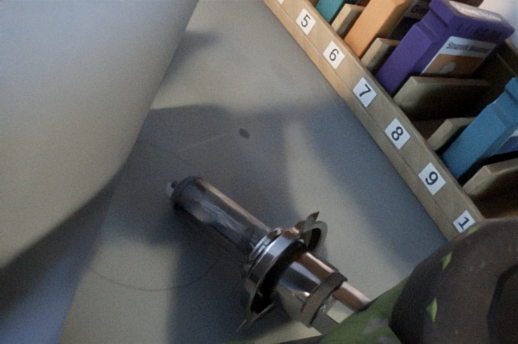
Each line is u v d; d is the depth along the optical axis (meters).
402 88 0.293
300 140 0.273
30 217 0.057
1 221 0.053
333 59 0.320
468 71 0.336
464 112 0.363
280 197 0.238
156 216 0.200
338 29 0.323
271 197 0.236
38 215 0.058
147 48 0.052
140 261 0.184
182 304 0.181
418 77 0.291
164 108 0.241
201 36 0.295
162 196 0.208
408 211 0.277
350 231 0.245
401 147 0.292
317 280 0.169
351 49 0.322
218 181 0.227
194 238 0.202
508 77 0.338
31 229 0.059
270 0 0.354
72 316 0.159
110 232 0.186
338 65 0.318
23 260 0.064
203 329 0.178
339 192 0.260
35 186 0.053
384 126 0.299
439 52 0.290
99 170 0.064
